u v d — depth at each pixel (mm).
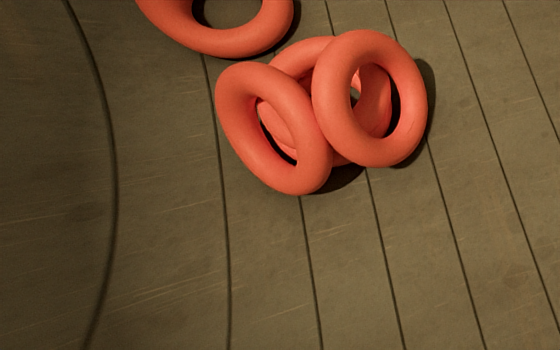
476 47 470
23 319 380
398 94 448
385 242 392
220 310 373
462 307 371
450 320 367
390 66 376
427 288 377
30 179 416
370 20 483
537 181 413
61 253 394
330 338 363
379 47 348
